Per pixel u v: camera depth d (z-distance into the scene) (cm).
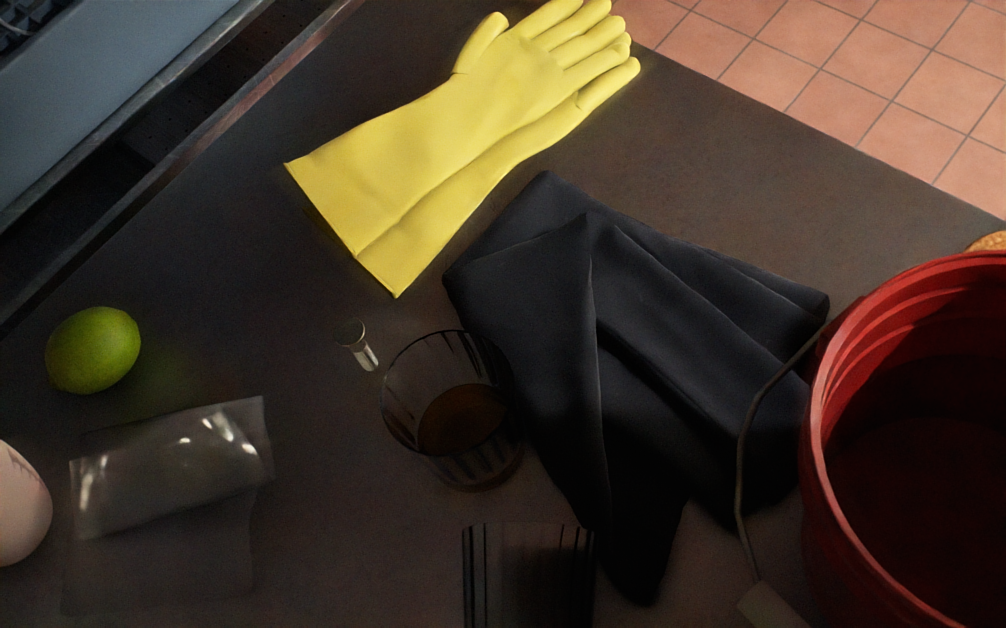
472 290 66.2
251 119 80.7
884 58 186.8
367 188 73.1
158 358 70.5
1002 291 44.9
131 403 69.0
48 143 80.3
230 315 71.4
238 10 87.7
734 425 59.7
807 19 194.7
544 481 61.2
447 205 72.3
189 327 71.4
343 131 78.4
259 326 70.5
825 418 47.5
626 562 55.9
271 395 67.5
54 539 64.8
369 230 71.2
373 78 80.7
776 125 71.7
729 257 65.3
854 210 67.1
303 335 69.5
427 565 59.8
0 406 70.8
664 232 68.7
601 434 59.1
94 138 82.8
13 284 107.6
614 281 65.4
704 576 56.7
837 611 49.7
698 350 62.3
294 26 103.1
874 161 68.8
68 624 61.6
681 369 61.6
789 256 66.2
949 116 177.9
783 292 63.3
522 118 74.1
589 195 68.8
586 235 64.8
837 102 183.5
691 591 56.4
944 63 183.9
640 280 65.0
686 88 74.8
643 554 56.3
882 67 185.8
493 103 75.0
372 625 58.5
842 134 179.8
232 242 74.7
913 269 43.3
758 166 70.2
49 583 63.2
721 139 71.9
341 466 64.0
